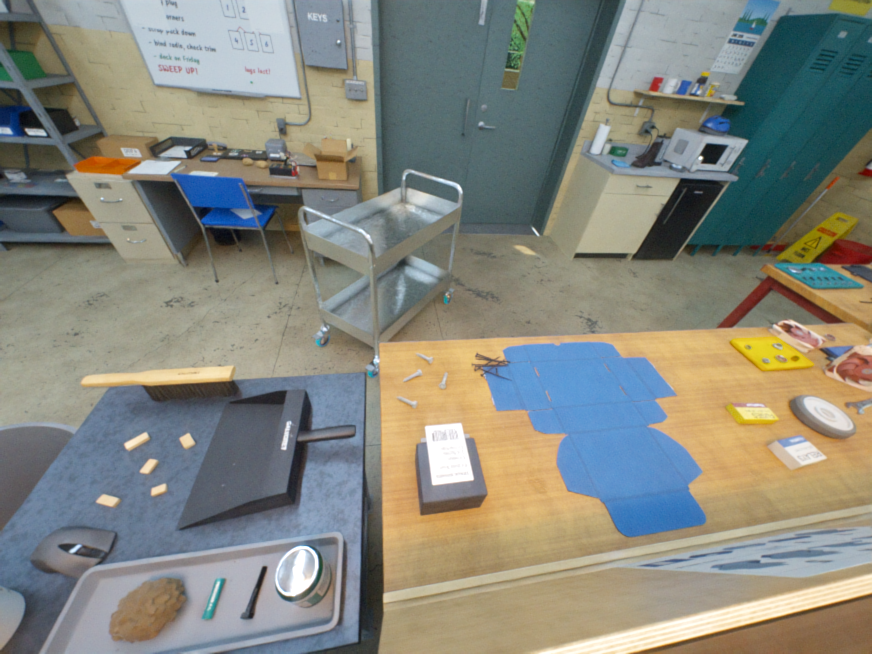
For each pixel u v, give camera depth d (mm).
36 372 1703
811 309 1397
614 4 2367
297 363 1919
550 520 591
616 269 3193
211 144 2464
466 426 720
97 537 525
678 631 225
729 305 2892
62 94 2214
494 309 2507
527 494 622
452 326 2307
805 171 3044
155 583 476
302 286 2488
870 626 495
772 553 415
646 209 2931
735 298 2995
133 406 720
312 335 2104
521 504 607
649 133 2950
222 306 2229
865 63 2448
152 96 2292
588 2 2489
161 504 584
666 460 702
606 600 313
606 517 605
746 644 465
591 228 2987
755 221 3384
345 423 740
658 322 2590
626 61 2575
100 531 533
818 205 3687
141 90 2260
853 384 946
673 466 693
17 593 474
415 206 2098
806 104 2602
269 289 2420
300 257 2794
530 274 2958
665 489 653
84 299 2148
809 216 3767
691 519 614
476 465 580
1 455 854
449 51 2570
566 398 804
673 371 918
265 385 795
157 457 644
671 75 2694
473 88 2769
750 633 475
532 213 3704
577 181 3083
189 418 712
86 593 477
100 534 530
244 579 514
